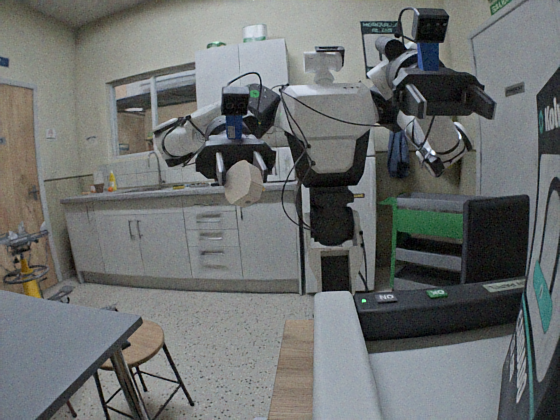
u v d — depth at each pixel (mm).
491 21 1521
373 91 771
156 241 2287
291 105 746
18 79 1988
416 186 2507
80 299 2172
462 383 189
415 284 1889
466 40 1933
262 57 2174
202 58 2233
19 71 1984
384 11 2257
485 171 1965
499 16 1418
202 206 2179
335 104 726
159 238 2278
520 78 1384
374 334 268
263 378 1309
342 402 151
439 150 551
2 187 1906
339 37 2362
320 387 167
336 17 2329
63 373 415
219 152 411
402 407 180
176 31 2530
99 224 2343
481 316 251
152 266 2336
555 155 113
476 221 1044
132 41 2600
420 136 664
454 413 161
